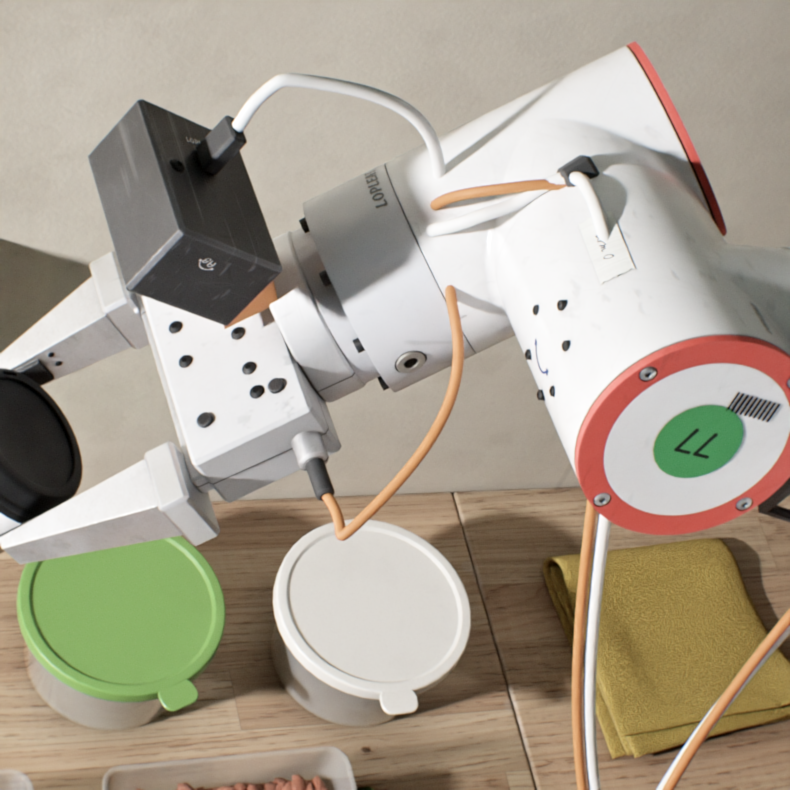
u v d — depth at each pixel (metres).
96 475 1.226
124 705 1.167
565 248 0.658
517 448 1.309
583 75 0.718
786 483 0.660
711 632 1.301
